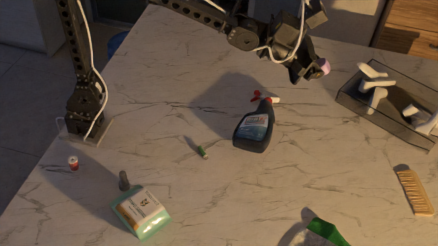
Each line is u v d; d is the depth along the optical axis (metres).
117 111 1.399
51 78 2.577
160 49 1.649
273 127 1.402
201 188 1.212
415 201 1.236
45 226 1.094
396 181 1.282
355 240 1.133
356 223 1.169
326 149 1.351
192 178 1.234
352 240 1.132
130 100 1.440
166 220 1.098
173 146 1.313
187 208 1.163
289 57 1.008
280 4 2.563
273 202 1.197
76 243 1.068
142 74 1.538
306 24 1.014
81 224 1.105
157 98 1.457
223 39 1.727
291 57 1.063
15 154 2.160
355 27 2.162
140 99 1.447
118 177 1.217
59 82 2.558
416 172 1.313
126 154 1.277
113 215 1.131
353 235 1.143
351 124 1.439
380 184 1.270
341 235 1.114
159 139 1.328
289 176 1.265
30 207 1.129
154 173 1.236
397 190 1.259
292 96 1.516
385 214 1.197
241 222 1.145
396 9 1.926
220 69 1.591
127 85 1.491
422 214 1.198
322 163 1.310
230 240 1.105
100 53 2.781
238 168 1.272
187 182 1.223
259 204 1.189
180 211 1.154
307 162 1.308
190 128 1.371
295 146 1.350
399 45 2.044
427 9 1.891
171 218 1.103
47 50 2.667
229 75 1.571
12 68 2.614
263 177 1.255
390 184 1.273
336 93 1.545
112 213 1.135
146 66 1.571
